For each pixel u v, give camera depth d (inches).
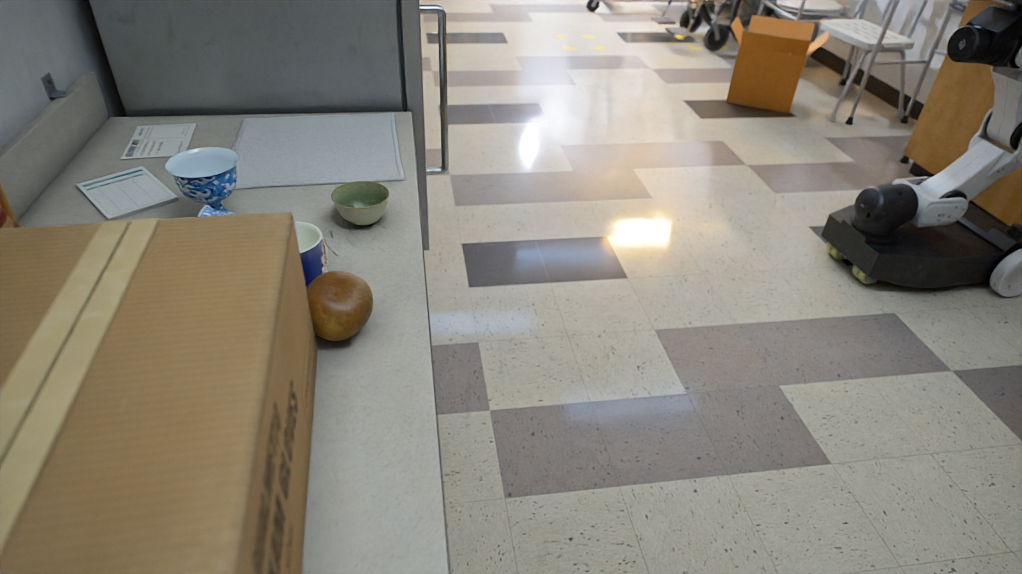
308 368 26.71
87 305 20.55
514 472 68.37
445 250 101.99
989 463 71.76
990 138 97.38
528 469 68.75
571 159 130.40
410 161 46.89
